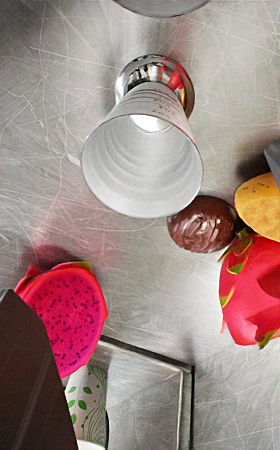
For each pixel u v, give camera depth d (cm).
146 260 32.8
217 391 43.8
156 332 43.7
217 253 31.3
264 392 37.2
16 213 29.3
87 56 19.3
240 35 18.0
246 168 24.1
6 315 7.4
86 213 28.7
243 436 37.5
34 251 33.1
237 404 40.0
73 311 32.5
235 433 38.7
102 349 48.8
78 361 33.0
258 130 21.9
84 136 23.2
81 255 33.0
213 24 17.7
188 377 52.5
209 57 18.9
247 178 24.8
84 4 17.5
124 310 40.2
